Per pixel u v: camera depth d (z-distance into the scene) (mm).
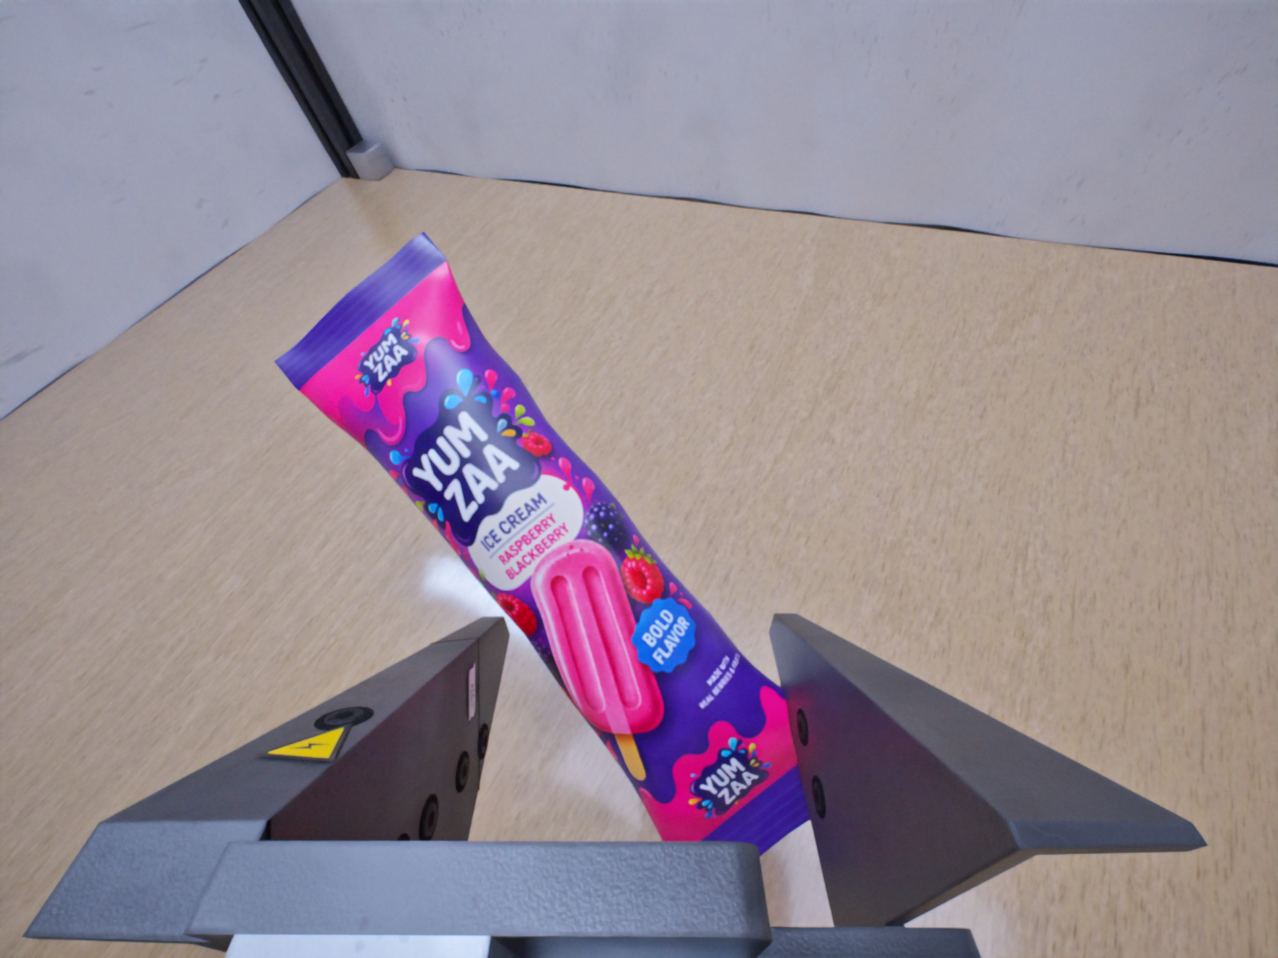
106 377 558
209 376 527
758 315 443
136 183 579
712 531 335
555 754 276
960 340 391
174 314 611
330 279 597
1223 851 214
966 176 434
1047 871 219
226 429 475
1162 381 343
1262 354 342
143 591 384
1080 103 364
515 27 516
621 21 464
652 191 581
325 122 684
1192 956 199
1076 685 255
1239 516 287
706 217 541
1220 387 333
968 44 371
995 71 376
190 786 63
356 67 643
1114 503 302
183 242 631
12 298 526
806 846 237
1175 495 299
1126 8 322
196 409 499
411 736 90
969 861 60
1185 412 327
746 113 472
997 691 259
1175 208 384
